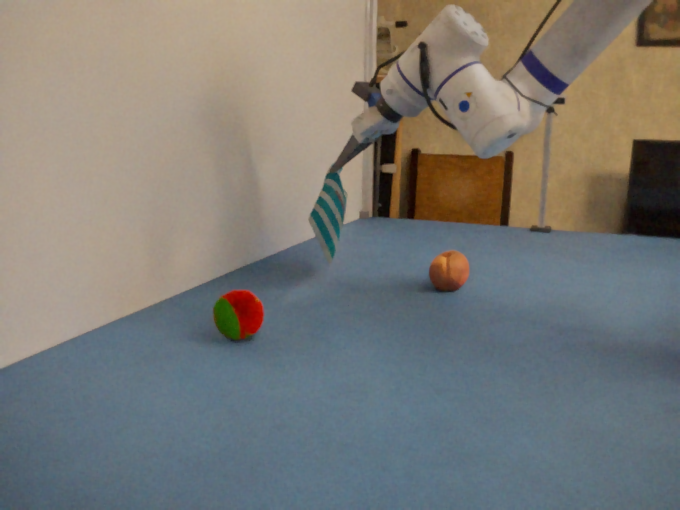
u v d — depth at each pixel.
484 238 1.770
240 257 1.380
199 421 0.675
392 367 0.833
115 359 0.846
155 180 1.076
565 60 1.049
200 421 0.675
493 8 2.454
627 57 2.309
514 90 1.078
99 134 0.938
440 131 2.635
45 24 0.820
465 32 1.007
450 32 1.014
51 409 0.695
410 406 0.718
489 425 0.673
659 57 2.268
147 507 0.521
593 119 2.399
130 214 1.023
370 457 0.607
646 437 0.645
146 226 1.065
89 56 0.902
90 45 0.901
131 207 1.024
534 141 2.500
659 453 0.612
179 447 0.620
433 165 2.608
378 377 0.799
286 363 0.842
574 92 2.405
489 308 1.101
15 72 0.783
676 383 0.782
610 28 1.006
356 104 1.985
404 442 0.636
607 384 0.780
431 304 1.123
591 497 0.539
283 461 0.598
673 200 2.145
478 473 0.579
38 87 0.821
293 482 0.563
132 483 0.555
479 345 0.917
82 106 0.900
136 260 1.048
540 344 0.923
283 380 0.787
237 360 0.851
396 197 2.715
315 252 1.556
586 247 1.658
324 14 1.685
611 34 1.016
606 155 2.408
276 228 1.534
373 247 1.625
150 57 1.031
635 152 2.161
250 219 1.407
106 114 0.948
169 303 1.110
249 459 0.600
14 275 0.814
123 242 1.013
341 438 0.643
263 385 0.771
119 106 0.973
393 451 0.618
